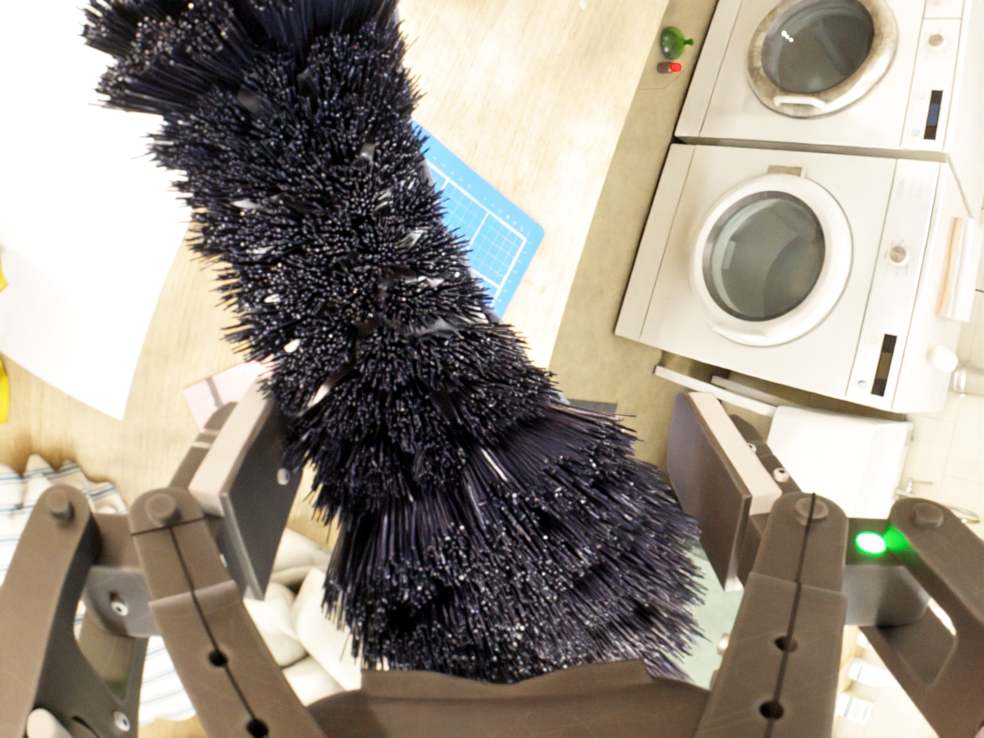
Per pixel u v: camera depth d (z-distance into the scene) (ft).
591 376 6.009
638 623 0.324
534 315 1.754
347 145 0.319
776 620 0.181
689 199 6.349
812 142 5.924
